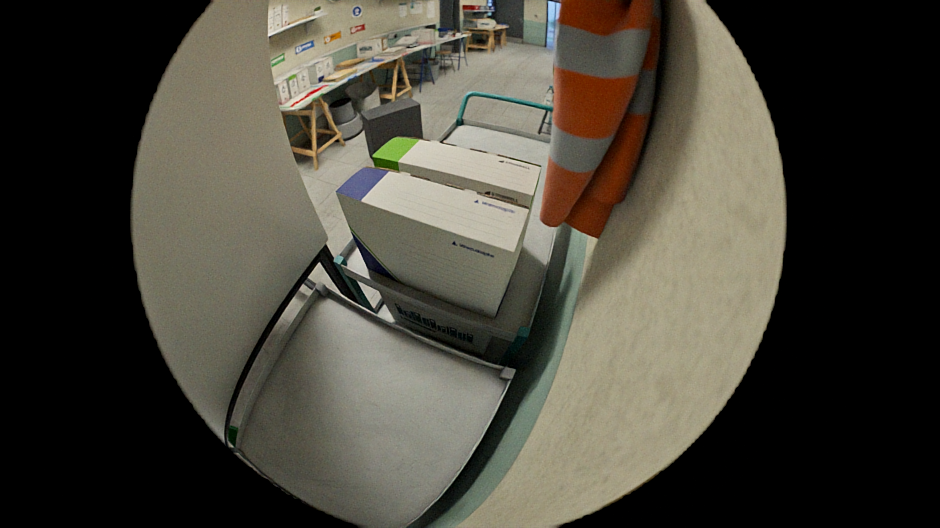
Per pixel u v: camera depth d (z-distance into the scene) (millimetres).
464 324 577
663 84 186
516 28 7229
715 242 86
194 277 300
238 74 303
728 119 67
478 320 576
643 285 184
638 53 148
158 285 150
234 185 407
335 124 2681
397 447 350
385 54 2881
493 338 871
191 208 286
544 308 839
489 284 479
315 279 1592
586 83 200
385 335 546
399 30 3588
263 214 517
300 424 339
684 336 88
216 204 363
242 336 456
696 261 105
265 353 1145
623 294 226
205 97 238
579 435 140
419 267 540
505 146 1058
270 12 1209
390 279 650
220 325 375
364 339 534
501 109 3284
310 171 2430
